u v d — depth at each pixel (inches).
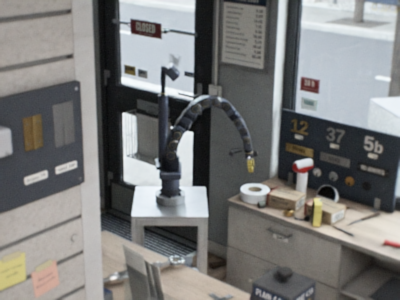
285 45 147.53
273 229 138.82
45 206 61.53
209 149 165.68
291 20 144.97
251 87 152.39
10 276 60.31
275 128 152.56
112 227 187.09
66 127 60.10
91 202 65.93
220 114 160.46
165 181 138.64
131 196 190.37
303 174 143.16
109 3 176.07
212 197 169.23
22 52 55.65
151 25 164.74
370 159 138.74
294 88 149.64
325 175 146.94
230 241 147.69
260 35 146.88
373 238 128.36
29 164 57.98
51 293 64.73
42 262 62.89
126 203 192.62
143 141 181.03
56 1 57.04
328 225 133.34
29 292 62.54
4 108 54.67
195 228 176.76
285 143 151.71
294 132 149.34
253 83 151.74
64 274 65.45
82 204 65.06
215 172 166.36
